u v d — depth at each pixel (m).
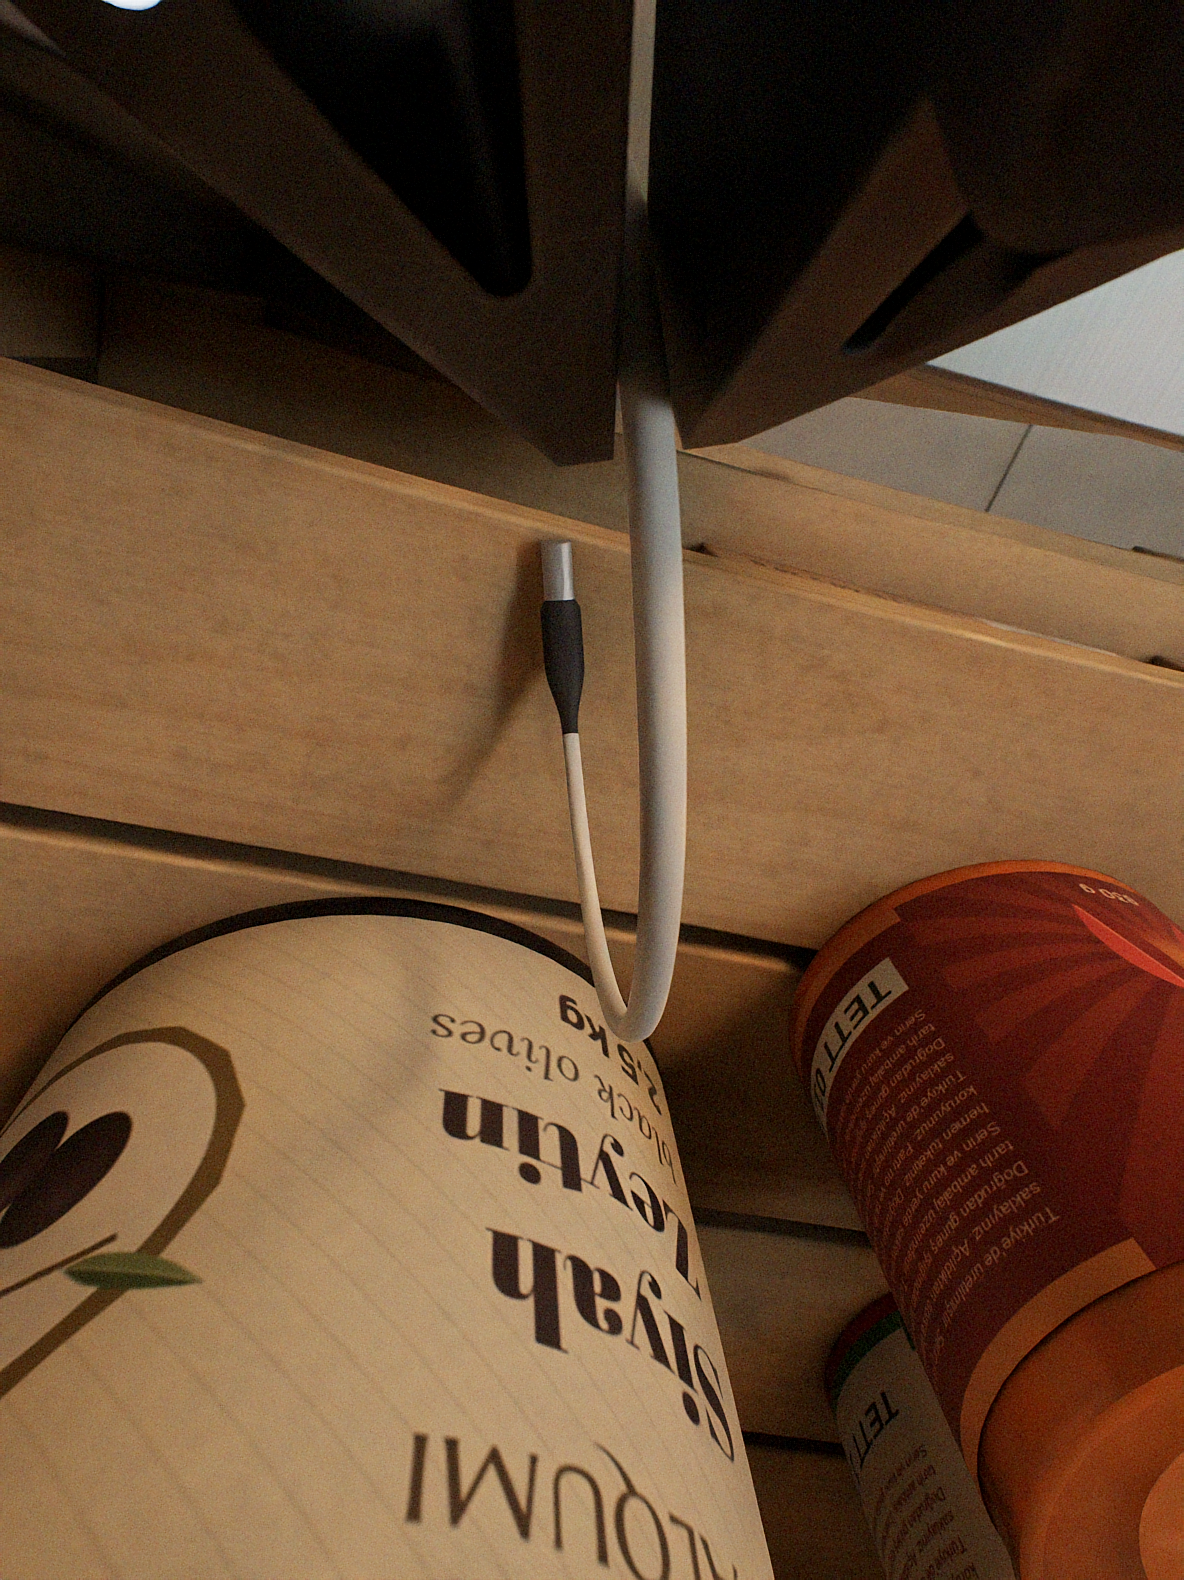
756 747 0.224
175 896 0.230
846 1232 0.310
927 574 0.622
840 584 0.594
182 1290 0.140
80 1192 0.161
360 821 0.225
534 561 0.201
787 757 0.226
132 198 0.690
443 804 0.225
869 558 0.614
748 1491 0.164
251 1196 0.153
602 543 0.201
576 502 0.583
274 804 0.221
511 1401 0.135
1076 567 0.628
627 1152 0.197
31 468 0.186
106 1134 0.173
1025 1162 0.174
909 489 1.141
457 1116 0.175
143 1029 0.201
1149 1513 0.162
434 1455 0.125
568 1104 0.194
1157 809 0.241
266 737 0.214
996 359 0.257
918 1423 0.286
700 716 0.220
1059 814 0.239
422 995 0.203
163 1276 0.142
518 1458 0.129
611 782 0.225
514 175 0.057
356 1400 0.128
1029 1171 0.173
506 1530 0.122
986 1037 0.197
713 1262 0.303
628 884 0.239
